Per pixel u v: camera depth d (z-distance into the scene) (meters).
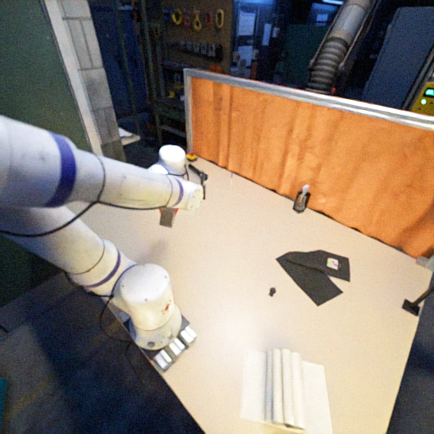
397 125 1.084
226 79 1.529
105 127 1.619
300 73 4.971
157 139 4.008
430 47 1.571
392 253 1.308
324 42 1.459
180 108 3.205
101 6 4.263
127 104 5.383
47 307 1.926
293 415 0.715
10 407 1.439
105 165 0.466
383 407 0.786
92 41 1.344
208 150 2.053
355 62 7.049
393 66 1.731
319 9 5.286
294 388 0.769
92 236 0.667
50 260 0.602
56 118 1.381
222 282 1.142
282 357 0.830
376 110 1.068
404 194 1.200
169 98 3.542
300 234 1.407
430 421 1.433
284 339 0.946
